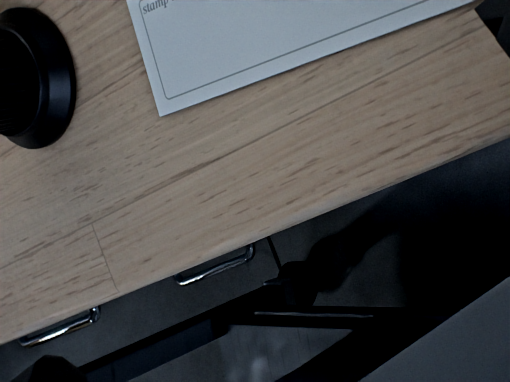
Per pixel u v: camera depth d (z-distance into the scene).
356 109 0.312
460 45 0.286
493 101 0.283
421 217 1.326
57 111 0.392
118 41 0.372
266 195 0.342
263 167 0.340
